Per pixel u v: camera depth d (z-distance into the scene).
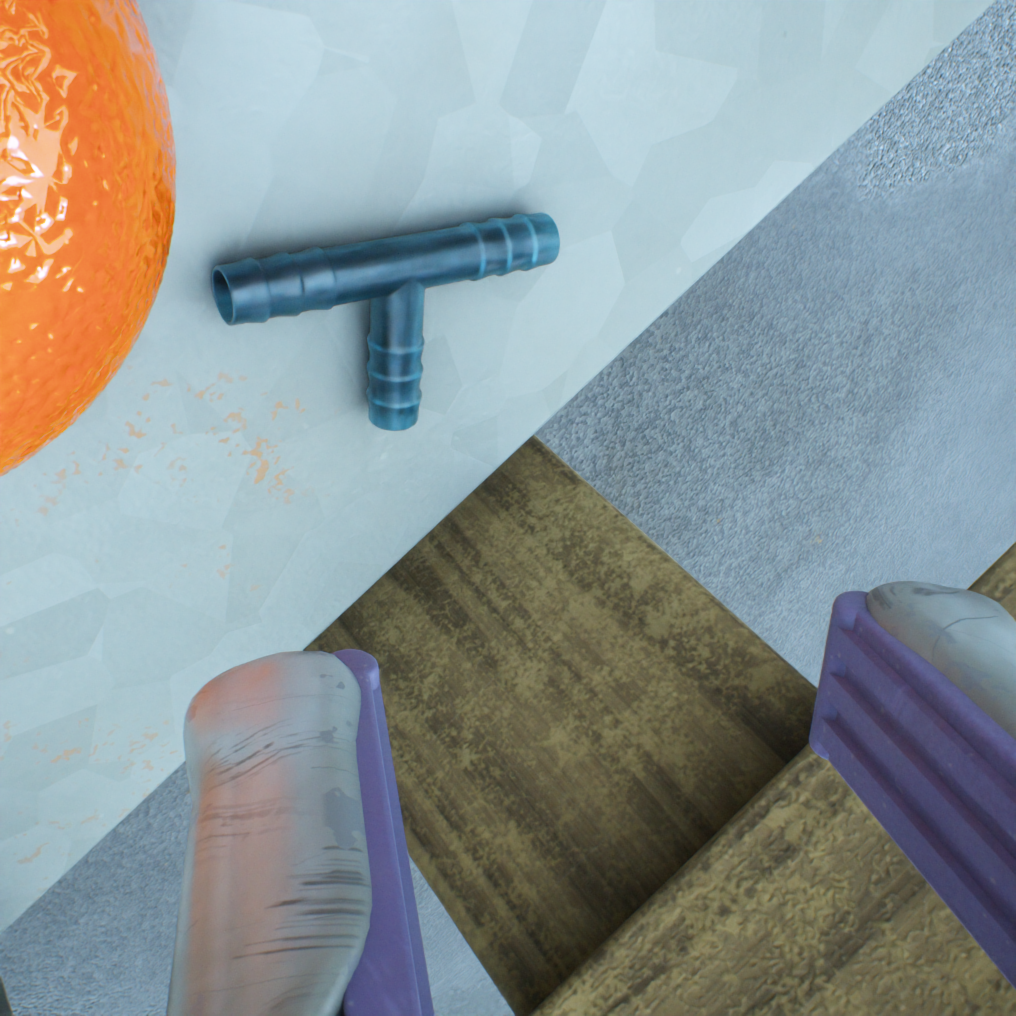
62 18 0.085
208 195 0.168
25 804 0.221
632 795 0.300
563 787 0.309
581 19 0.189
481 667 0.340
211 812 0.061
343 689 0.069
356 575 0.240
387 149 0.182
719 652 0.310
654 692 0.312
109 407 0.179
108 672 0.213
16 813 0.221
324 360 0.200
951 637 0.077
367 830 0.059
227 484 0.203
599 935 0.285
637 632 0.324
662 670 0.315
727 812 0.287
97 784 0.230
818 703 0.088
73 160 0.087
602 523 0.348
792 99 0.233
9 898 0.235
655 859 0.289
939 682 0.074
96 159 0.089
